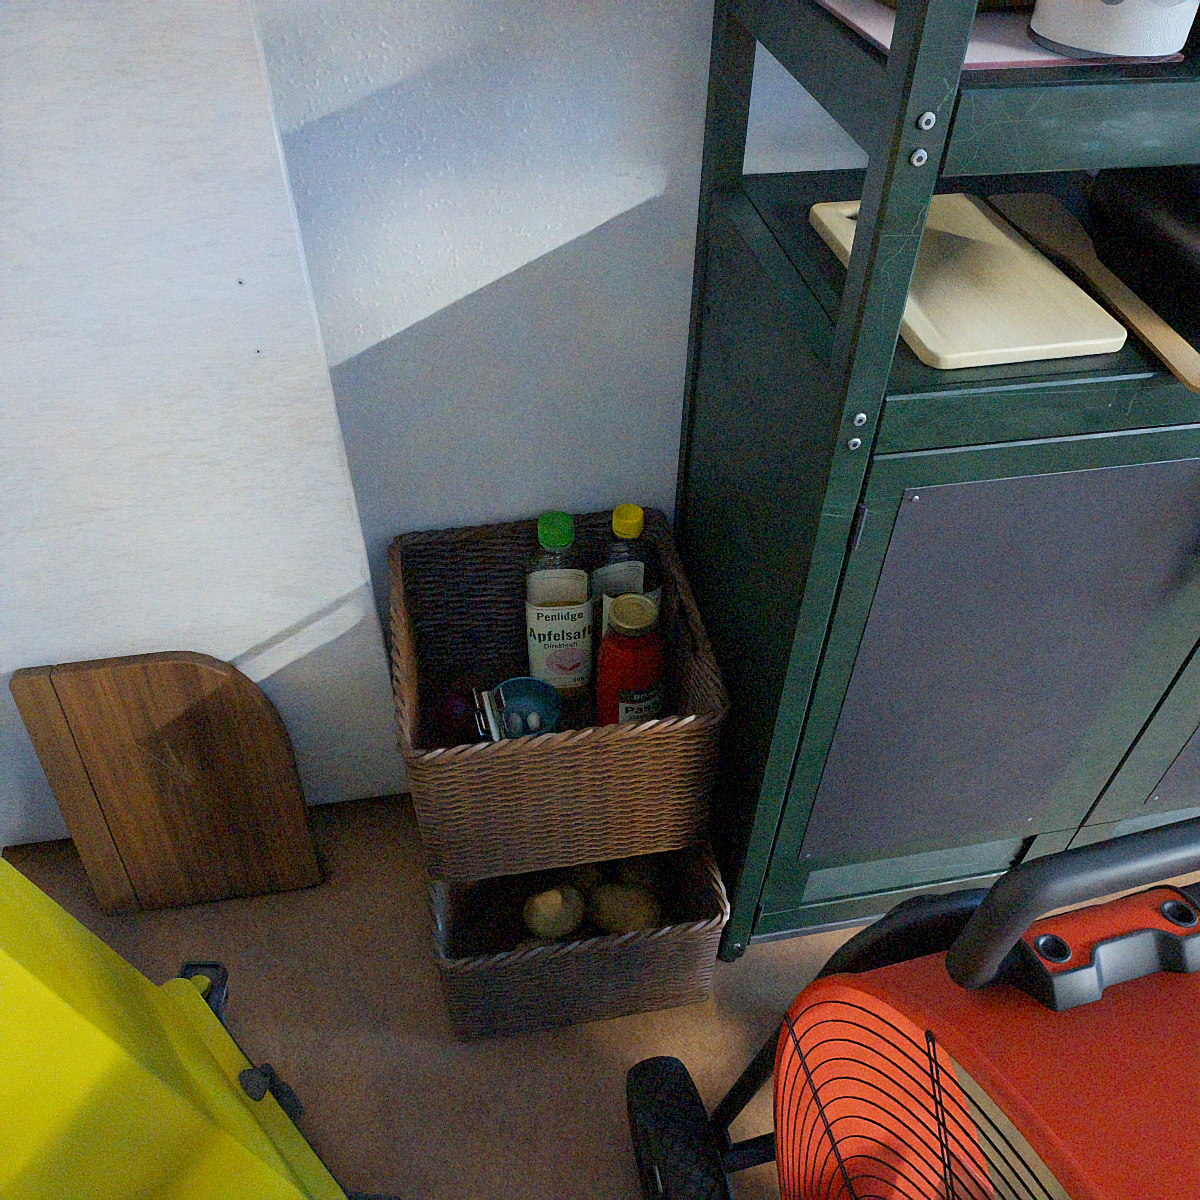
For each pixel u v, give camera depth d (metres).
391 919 1.232
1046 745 0.965
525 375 0.999
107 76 0.685
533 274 0.924
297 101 0.784
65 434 0.875
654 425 1.071
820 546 0.712
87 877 1.267
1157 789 1.074
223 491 0.948
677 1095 0.897
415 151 0.828
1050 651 0.855
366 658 1.143
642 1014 1.150
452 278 0.913
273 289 0.816
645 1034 1.134
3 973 0.522
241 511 0.968
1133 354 0.671
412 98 0.798
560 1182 1.025
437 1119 1.067
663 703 1.212
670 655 1.132
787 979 1.181
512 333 0.964
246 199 0.762
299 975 1.180
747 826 0.982
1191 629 0.871
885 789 0.970
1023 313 0.684
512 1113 1.072
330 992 1.166
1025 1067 0.447
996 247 0.756
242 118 0.720
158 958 1.192
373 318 0.927
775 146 0.878
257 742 1.131
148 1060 0.661
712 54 0.796
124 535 0.963
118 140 0.715
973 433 0.663
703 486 1.013
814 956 1.201
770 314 0.744
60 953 0.651
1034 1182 0.597
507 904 1.239
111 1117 0.631
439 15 0.759
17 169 0.716
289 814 1.190
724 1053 1.119
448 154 0.834
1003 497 0.711
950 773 0.970
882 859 1.074
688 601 1.021
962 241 0.762
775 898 1.095
